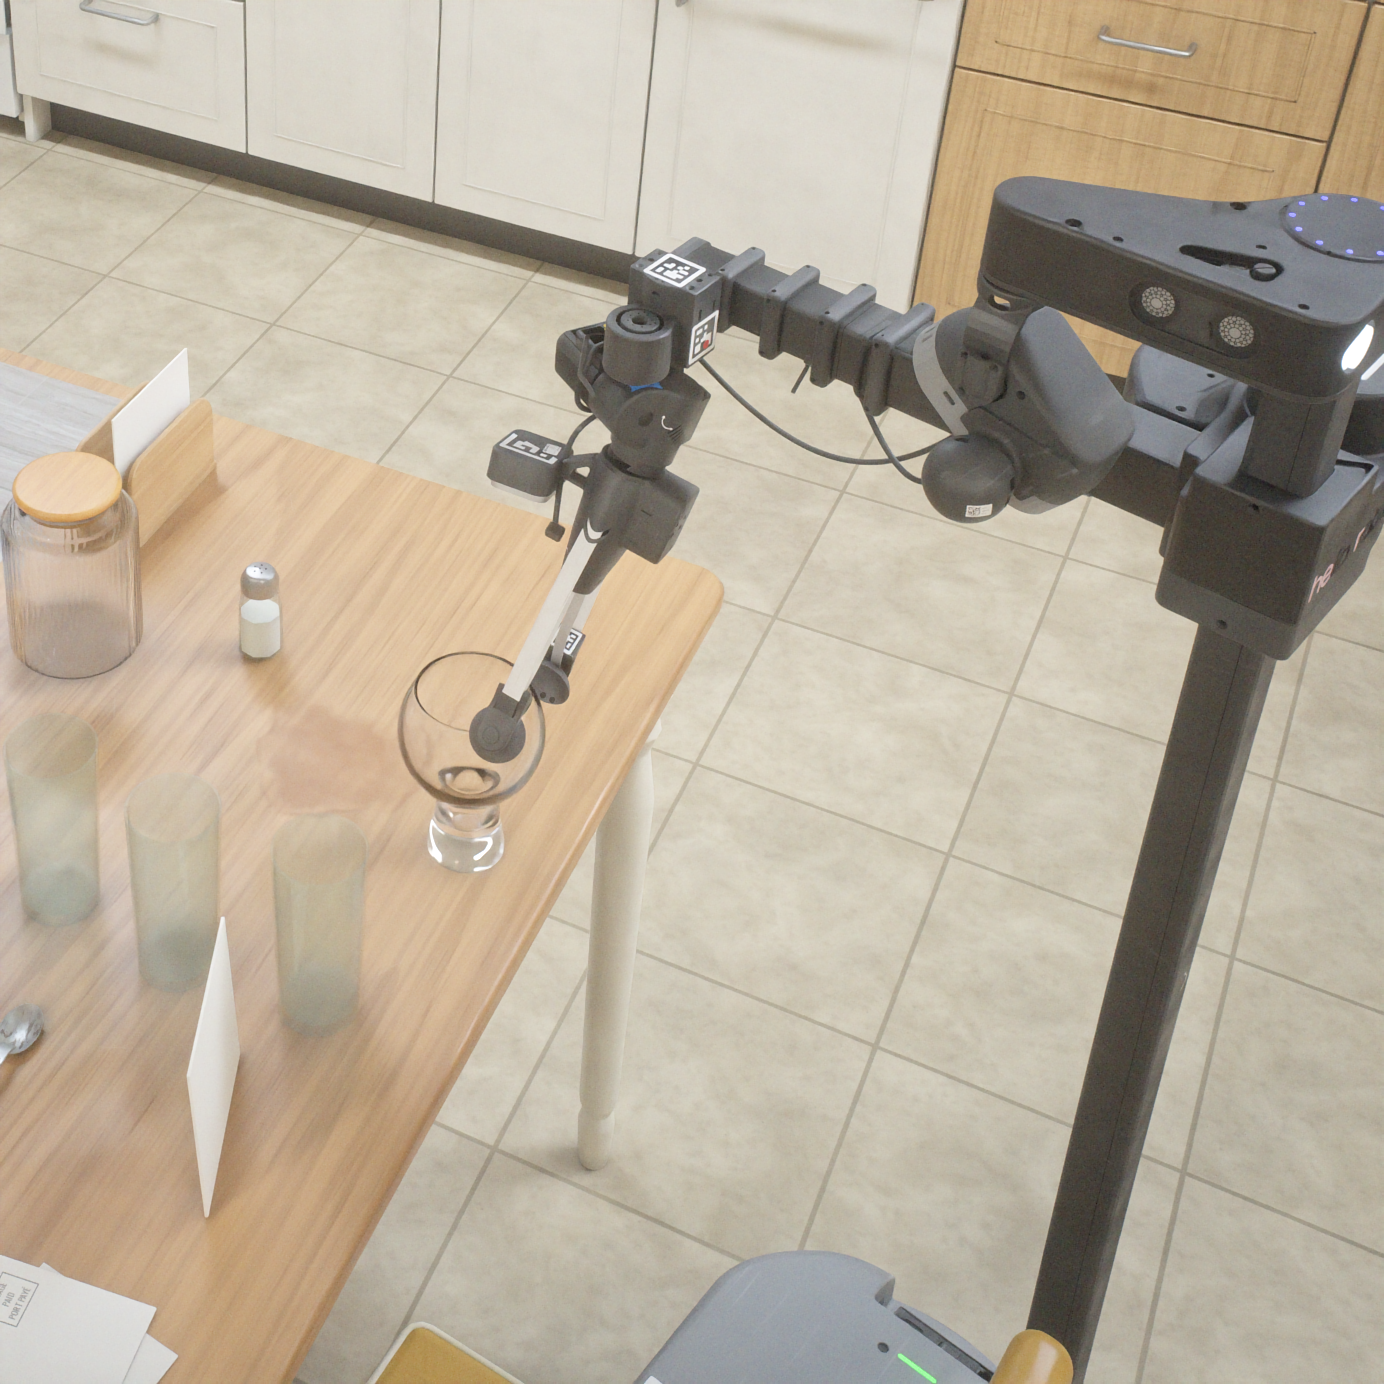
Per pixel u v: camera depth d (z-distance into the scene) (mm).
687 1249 2337
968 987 2610
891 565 3205
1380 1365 2269
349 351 3620
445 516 2096
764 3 3350
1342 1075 2532
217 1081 1527
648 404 1551
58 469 1878
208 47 3847
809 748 2909
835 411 3503
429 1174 2400
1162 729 2952
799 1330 2094
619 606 1997
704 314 1540
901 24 3272
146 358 3598
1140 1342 2275
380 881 1737
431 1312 2278
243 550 2053
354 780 1822
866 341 1491
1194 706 1403
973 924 2683
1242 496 1299
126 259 3836
